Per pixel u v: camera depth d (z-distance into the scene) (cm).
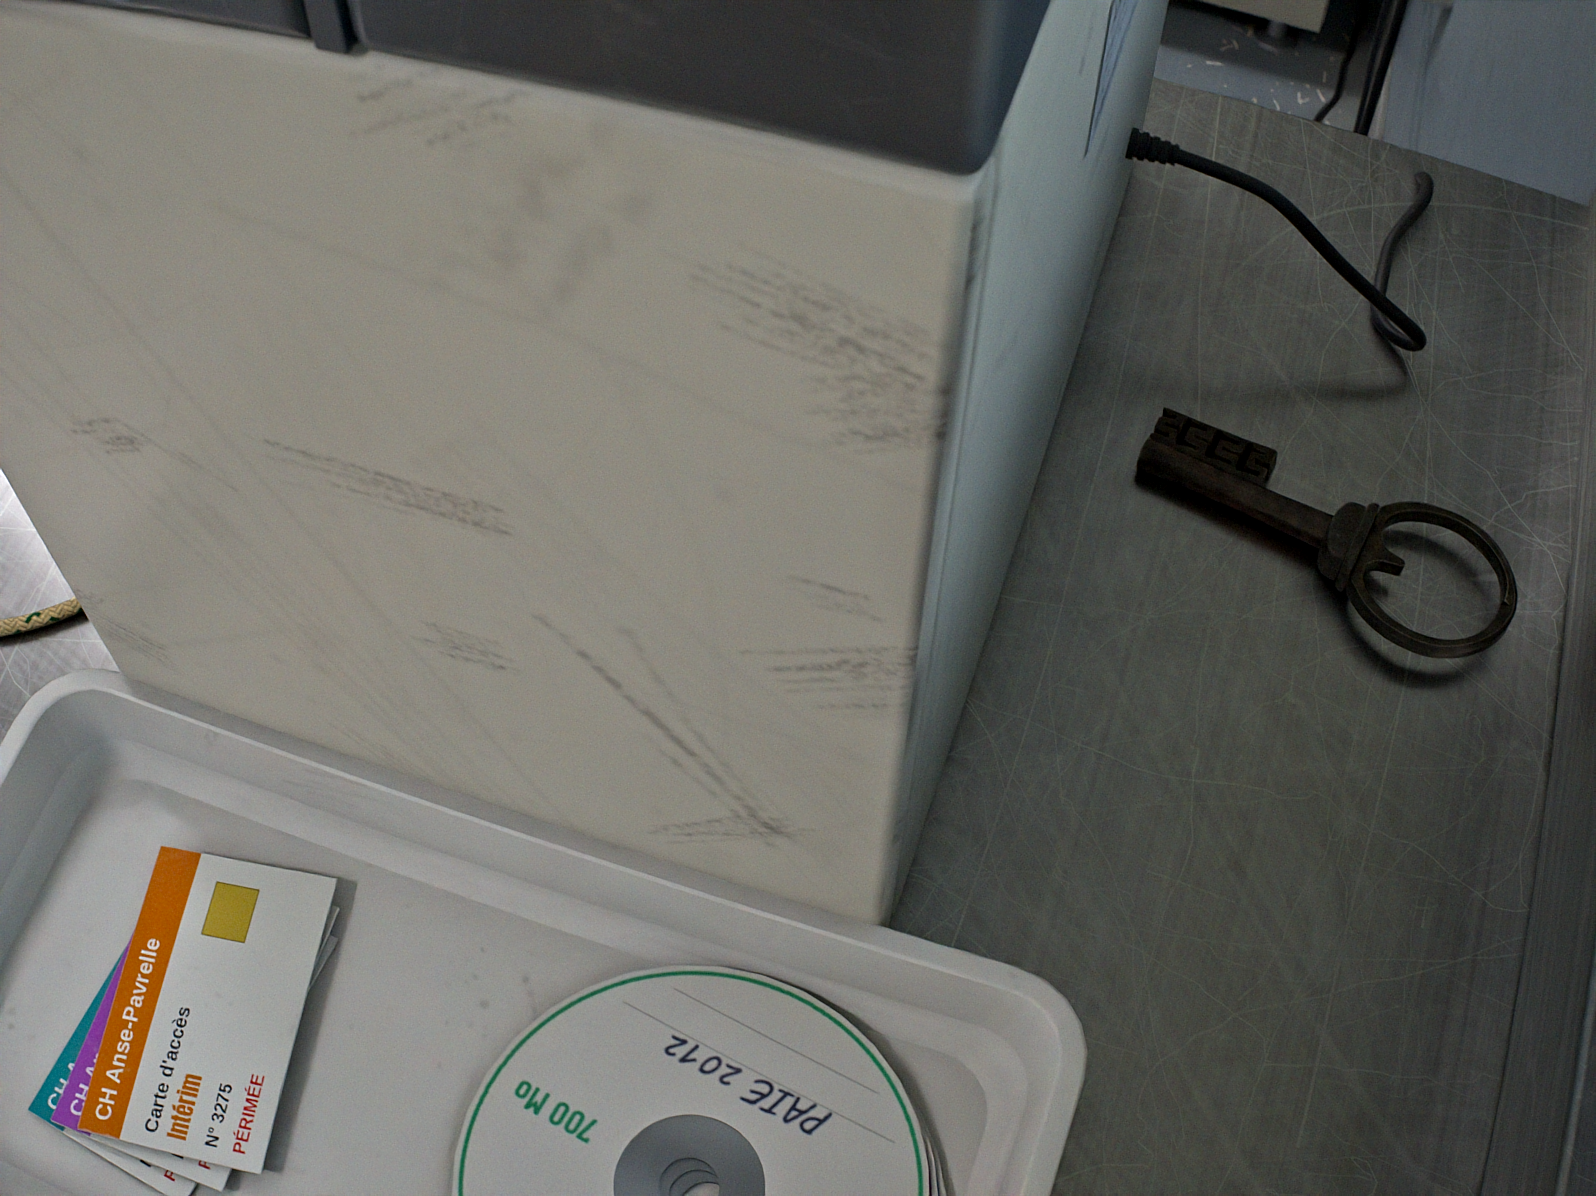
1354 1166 43.3
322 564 37.4
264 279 29.1
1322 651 51.7
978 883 47.8
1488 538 52.4
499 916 46.9
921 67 20.8
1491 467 55.4
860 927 44.0
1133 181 62.0
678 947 46.2
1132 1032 45.5
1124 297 59.0
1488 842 48.3
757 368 26.9
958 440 27.7
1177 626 52.1
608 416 29.2
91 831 48.0
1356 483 54.9
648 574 33.1
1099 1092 44.6
